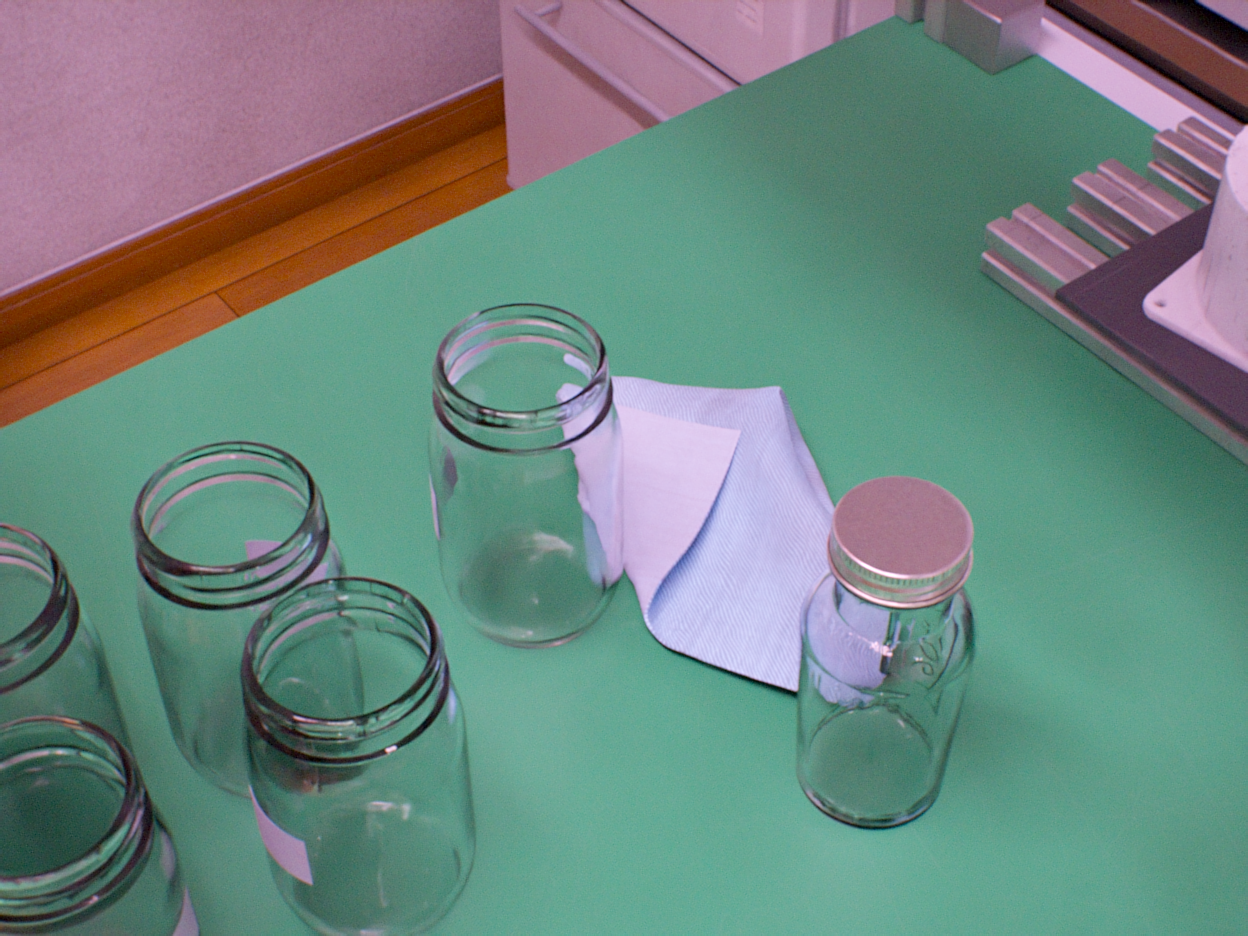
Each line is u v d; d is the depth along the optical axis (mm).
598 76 2119
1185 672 846
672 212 1058
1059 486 921
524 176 2354
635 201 1065
